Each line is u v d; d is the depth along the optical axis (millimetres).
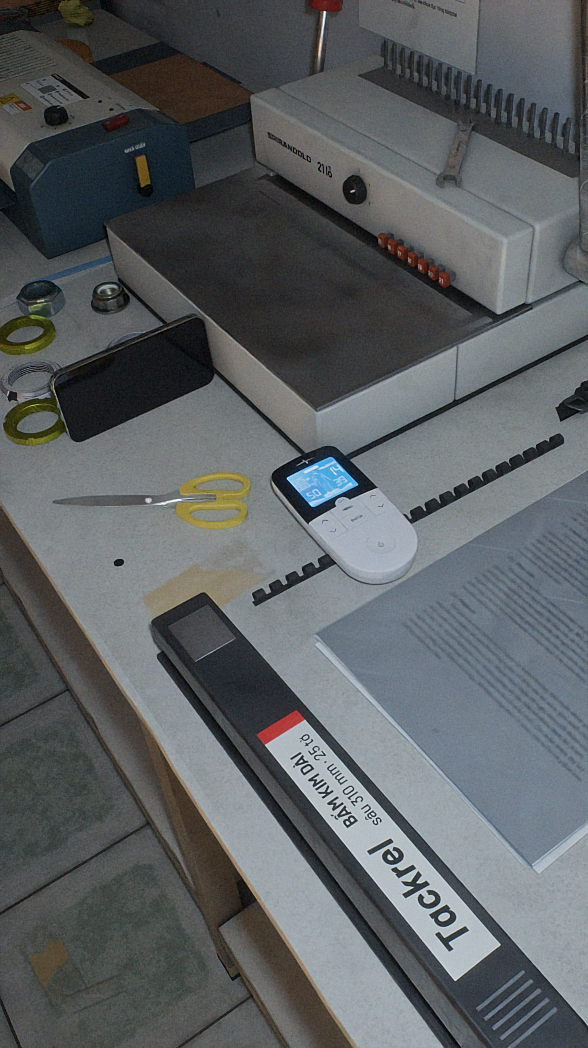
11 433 847
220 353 855
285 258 893
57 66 1183
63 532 769
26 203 1034
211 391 883
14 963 1329
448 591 692
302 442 787
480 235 765
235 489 789
